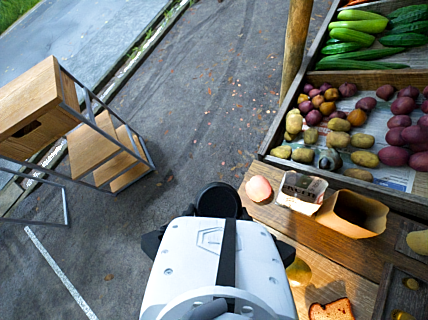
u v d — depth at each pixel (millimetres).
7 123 939
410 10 772
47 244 1742
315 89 788
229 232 156
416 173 542
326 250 495
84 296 1436
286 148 712
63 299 1471
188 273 113
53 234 1773
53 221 1842
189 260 124
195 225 170
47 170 1202
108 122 1526
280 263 131
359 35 800
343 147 603
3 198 2098
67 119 1024
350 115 667
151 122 2070
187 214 220
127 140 1686
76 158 1442
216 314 76
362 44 816
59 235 1749
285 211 563
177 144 1833
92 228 1683
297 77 790
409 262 442
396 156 534
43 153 2332
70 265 1583
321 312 439
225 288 91
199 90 2080
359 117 645
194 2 2985
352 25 817
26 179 2236
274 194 593
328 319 431
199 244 141
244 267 120
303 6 615
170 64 2447
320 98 750
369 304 430
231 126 1748
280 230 545
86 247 1616
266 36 2164
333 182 582
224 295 88
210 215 236
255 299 90
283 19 2212
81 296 1442
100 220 1696
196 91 2087
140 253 1461
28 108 947
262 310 88
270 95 1780
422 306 398
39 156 2307
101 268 1496
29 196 2053
